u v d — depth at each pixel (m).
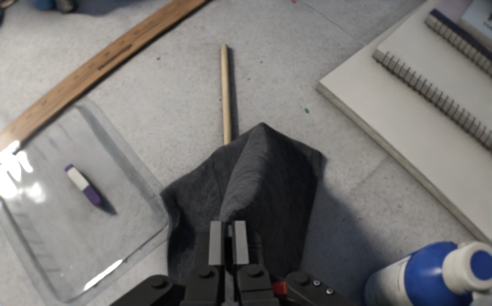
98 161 0.392
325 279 0.346
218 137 0.409
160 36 0.473
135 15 0.491
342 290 0.342
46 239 0.352
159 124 0.414
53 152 0.395
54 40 0.469
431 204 0.383
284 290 0.142
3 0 0.505
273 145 0.349
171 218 0.344
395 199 0.384
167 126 0.413
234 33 0.478
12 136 0.395
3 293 0.325
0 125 0.408
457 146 0.397
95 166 0.389
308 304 0.130
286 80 0.447
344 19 0.499
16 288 0.328
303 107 0.430
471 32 0.427
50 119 0.411
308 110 0.429
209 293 0.133
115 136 0.406
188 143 0.405
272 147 0.336
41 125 0.405
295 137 0.413
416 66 0.423
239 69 0.452
